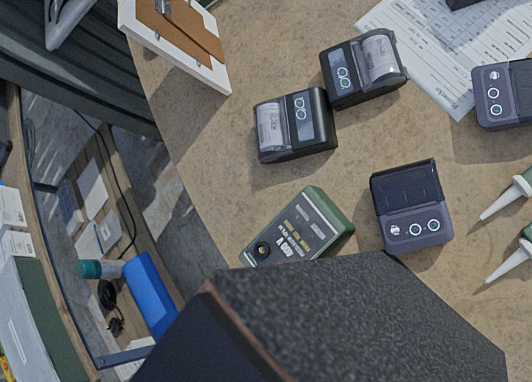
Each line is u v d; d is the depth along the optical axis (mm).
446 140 489
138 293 864
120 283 921
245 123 502
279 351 140
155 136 1234
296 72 519
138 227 971
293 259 416
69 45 815
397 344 234
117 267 881
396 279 368
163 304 885
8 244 415
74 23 716
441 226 422
